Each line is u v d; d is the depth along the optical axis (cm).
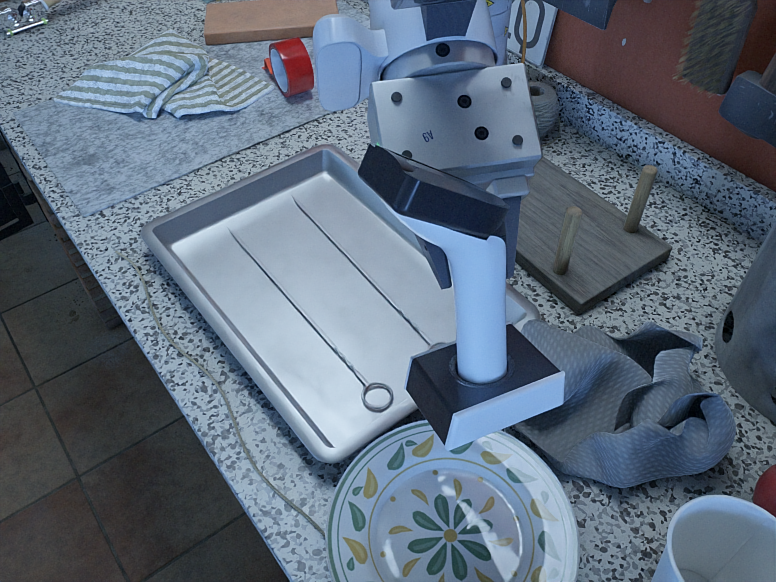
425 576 51.8
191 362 69.6
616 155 92.1
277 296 75.3
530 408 41.2
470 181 39.5
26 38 116.6
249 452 62.5
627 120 88.0
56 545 149.9
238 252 80.1
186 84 100.1
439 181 33.1
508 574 51.8
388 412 61.8
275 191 87.0
